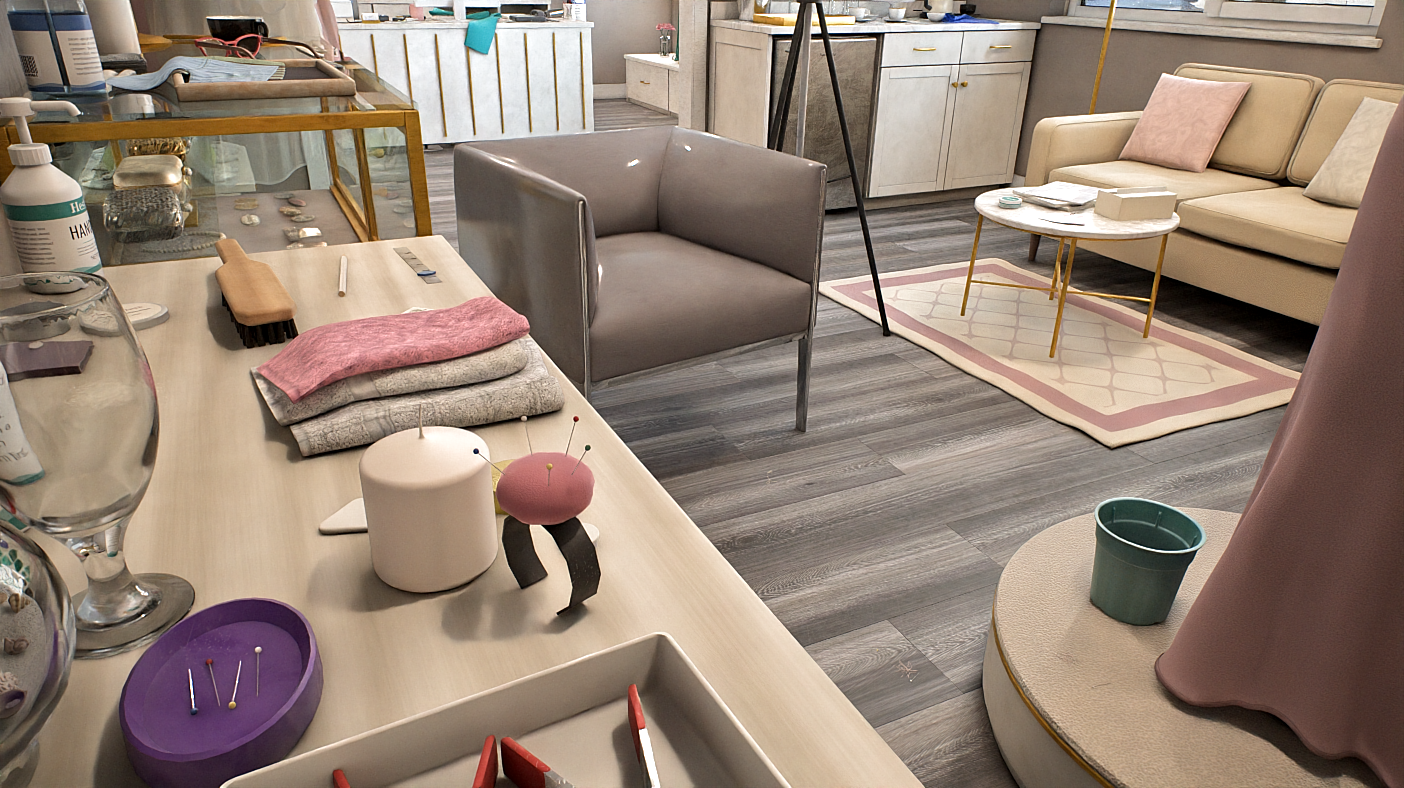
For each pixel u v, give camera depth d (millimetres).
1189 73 3820
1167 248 3396
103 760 404
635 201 2549
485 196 2258
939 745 1526
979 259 4066
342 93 1286
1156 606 1494
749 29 4293
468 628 486
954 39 4592
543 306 2119
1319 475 1173
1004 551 2035
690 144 2558
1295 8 3773
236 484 614
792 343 3128
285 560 538
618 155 2541
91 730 420
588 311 2006
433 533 494
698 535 569
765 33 4182
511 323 736
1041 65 4833
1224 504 2232
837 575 1943
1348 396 1128
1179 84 3743
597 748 410
